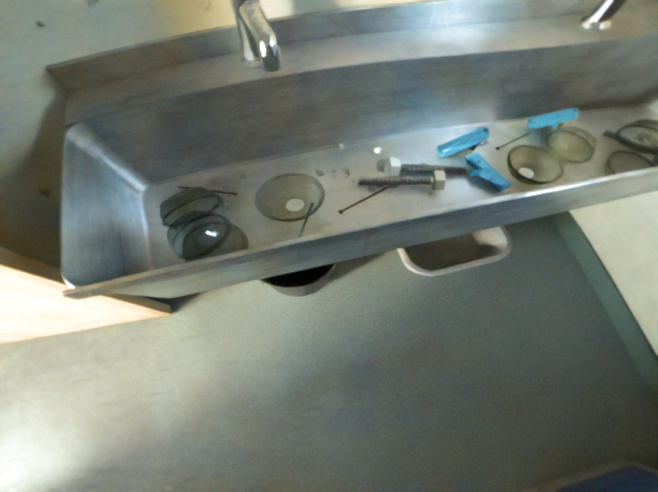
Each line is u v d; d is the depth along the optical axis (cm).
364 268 120.6
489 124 62.2
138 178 55.8
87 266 37.3
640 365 101.8
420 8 43.4
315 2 40.7
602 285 110.4
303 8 41.3
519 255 120.9
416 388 104.9
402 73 46.8
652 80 57.9
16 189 63.3
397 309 114.9
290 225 54.7
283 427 101.4
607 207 99.4
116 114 42.1
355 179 57.7
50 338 113.1
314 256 43.3
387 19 44.5
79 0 33.5
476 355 108.2
